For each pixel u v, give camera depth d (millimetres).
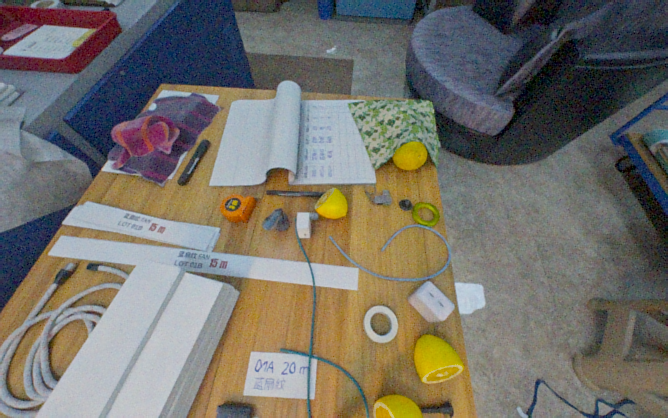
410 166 517
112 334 321
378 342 390
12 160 446
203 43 950
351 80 1821
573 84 899
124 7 710
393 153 531
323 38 2125
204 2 932
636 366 778
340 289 436
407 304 424
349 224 500
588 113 1021
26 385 355
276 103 601
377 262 461
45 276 442
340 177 549
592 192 1345
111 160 574
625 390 814
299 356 384
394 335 384
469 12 1550
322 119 643
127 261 457
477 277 1107
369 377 372
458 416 350
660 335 997
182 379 322
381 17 2221
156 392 301
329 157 578
